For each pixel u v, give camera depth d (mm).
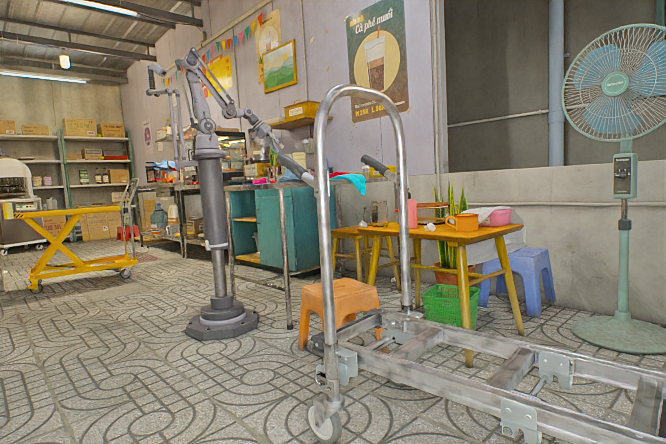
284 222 1965
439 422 1183
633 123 1542
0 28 4960
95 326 2236
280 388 1435
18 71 5828
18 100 6251
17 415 1359
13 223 5434
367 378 1470
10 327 2307
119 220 6838
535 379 1393
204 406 1346
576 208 1998
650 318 1826
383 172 1330
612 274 1916
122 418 1303
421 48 2546
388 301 2373
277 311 2309
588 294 2002
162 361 1722
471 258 1928
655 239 1780
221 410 1316
